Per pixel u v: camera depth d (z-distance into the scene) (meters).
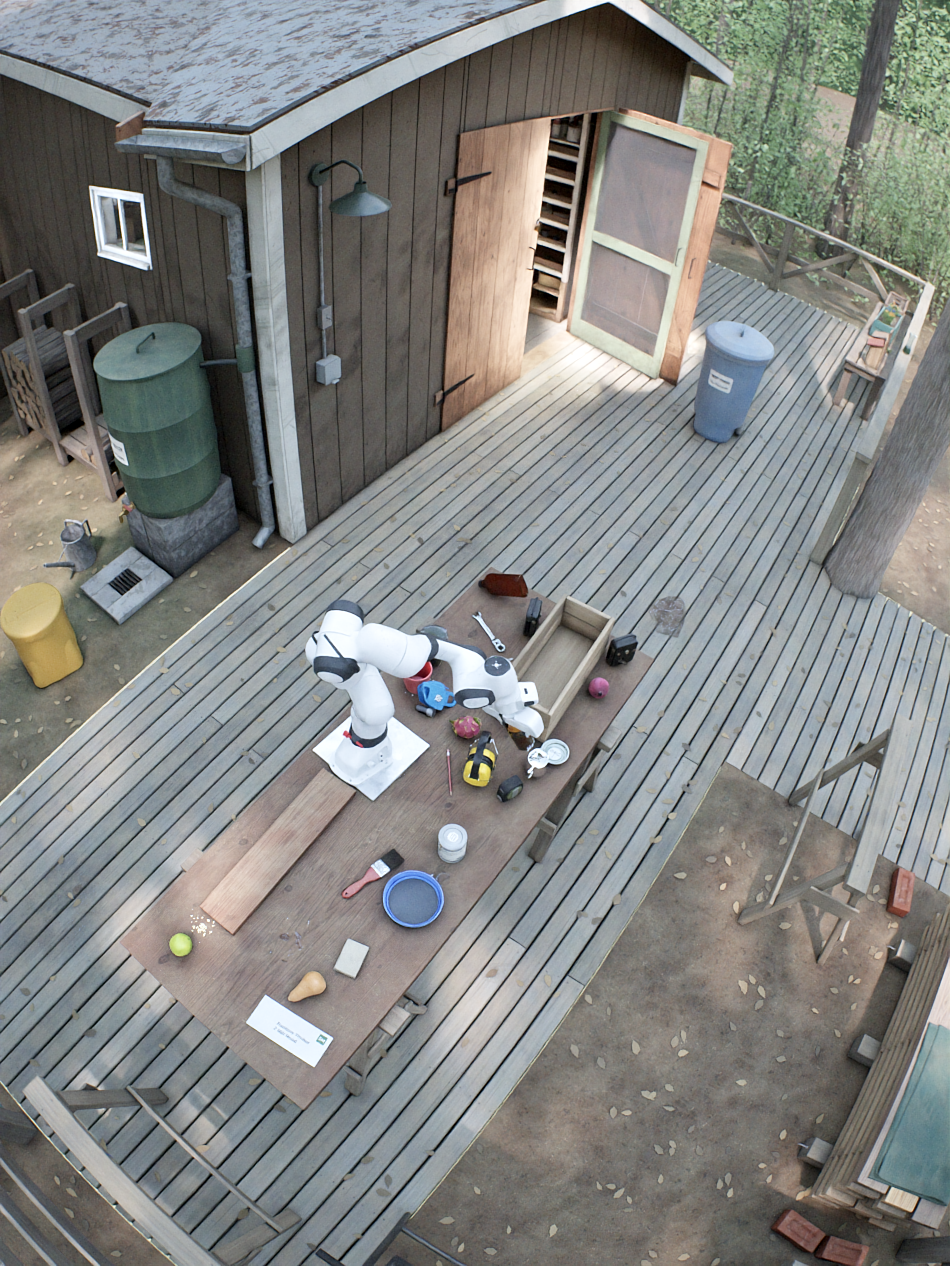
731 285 7.207
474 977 2.845
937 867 3.220
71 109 2.961
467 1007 2.761
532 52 3.469
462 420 5.119
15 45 2.738
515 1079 2.585
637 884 3.140
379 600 4.038
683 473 4.949
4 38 2.801
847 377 5.609
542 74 3.668
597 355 5.861
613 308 5.650
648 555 4.413
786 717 3.749
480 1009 2.761
